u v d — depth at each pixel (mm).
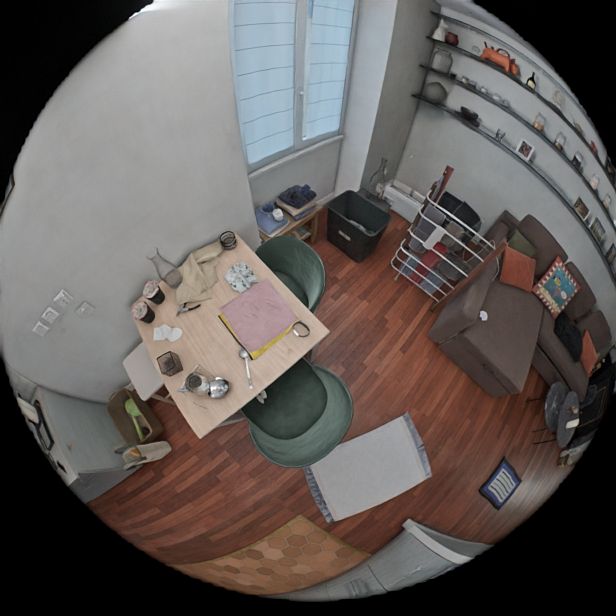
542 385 1478
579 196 927
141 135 565
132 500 841
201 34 407
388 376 1605
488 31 591
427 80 1520
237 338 959
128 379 1294
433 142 1987
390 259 2147
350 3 692
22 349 391
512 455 1156
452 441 1323
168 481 1057
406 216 2317
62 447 397
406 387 1562
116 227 712
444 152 1971
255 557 771
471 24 657
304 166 1823
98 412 1006
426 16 785
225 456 1246
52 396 607
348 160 2031
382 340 1748
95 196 557
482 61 961
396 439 1355
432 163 2168
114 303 902
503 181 1653
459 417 1421
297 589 498
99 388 1055
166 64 426
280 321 1009
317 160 1886
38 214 357
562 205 1216
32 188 278
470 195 2055
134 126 519
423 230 1538
